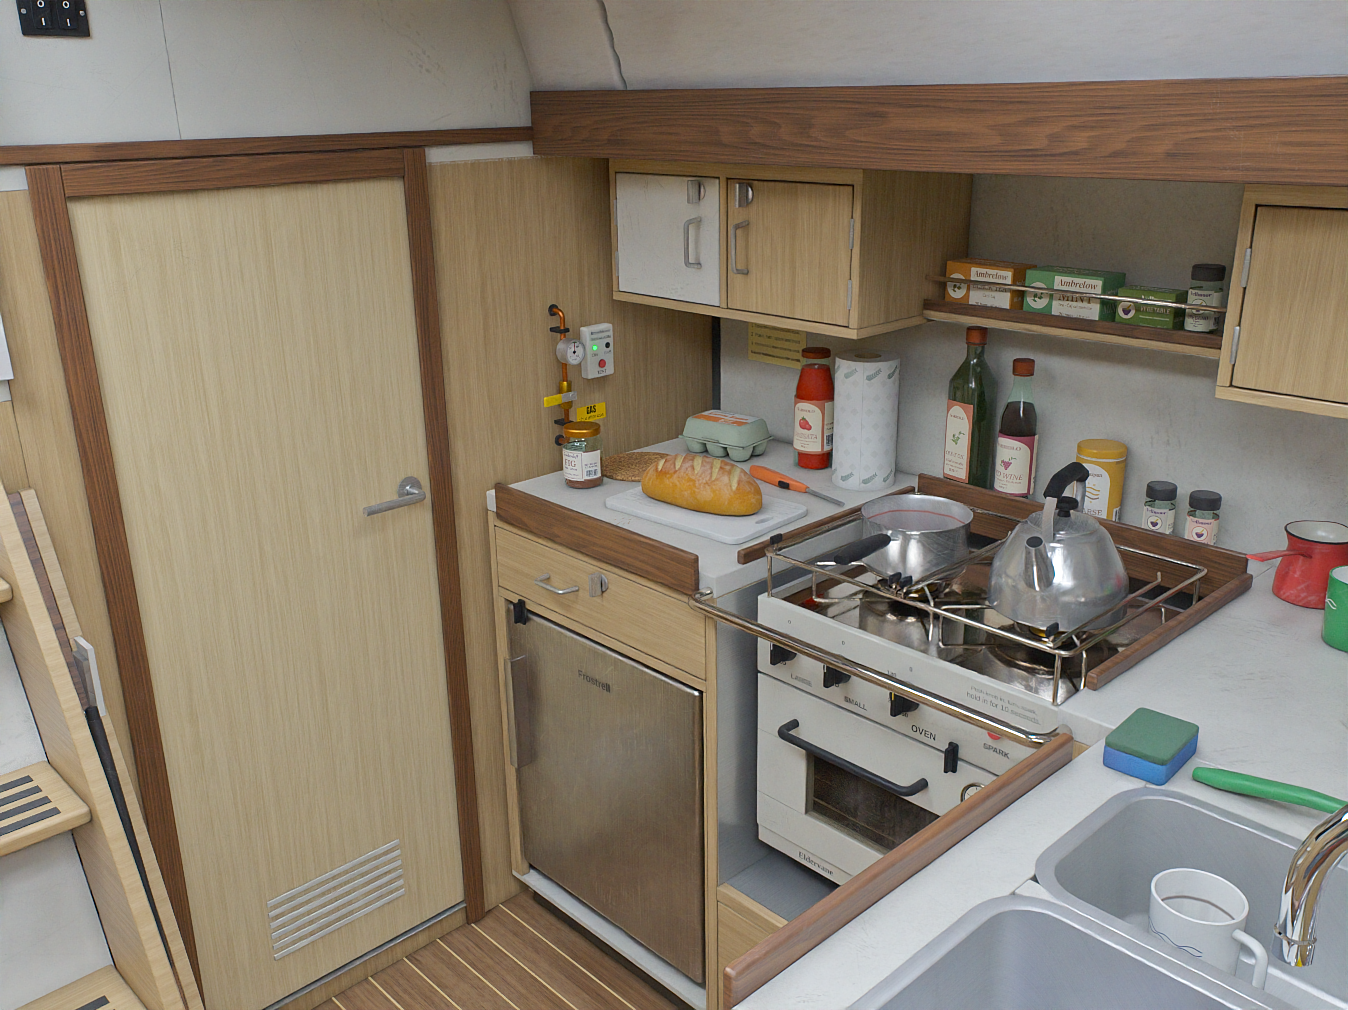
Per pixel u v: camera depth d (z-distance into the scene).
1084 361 1.919
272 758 2.038
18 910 1.552
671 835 2.003
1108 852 1.189
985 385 1.991
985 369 1.996
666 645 1.893
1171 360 1.817
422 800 2.282
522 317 2.186
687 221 2.038
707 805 1.914
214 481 1.857
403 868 2.288
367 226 1.936
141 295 1.721
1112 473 1.857
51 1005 1.532
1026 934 1.060
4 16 1.534
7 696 1.596
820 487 2.155
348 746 2.138
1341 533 1.656
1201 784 1.234
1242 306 1.449
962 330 2.069
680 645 1.867
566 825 2.238
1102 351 1.893
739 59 1.755
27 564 1.512
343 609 2.067
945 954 1.002
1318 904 0.788
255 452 1.892
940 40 1.516
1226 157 1.283
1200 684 1.435
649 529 1.966
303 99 1.818
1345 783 1.233
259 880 2.076
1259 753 1.289
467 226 2.063
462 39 1.978
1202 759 1.279
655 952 2.123
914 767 1.661
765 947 0.970
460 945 2.369
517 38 2.048
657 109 1.873
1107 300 1.795
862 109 1.599
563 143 2.054
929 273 1.967
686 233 2.041
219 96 1.734
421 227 1.989
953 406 2.024
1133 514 1.920
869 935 1.024
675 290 2.143
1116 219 1.832
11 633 1.587
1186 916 1.181
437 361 2.069
